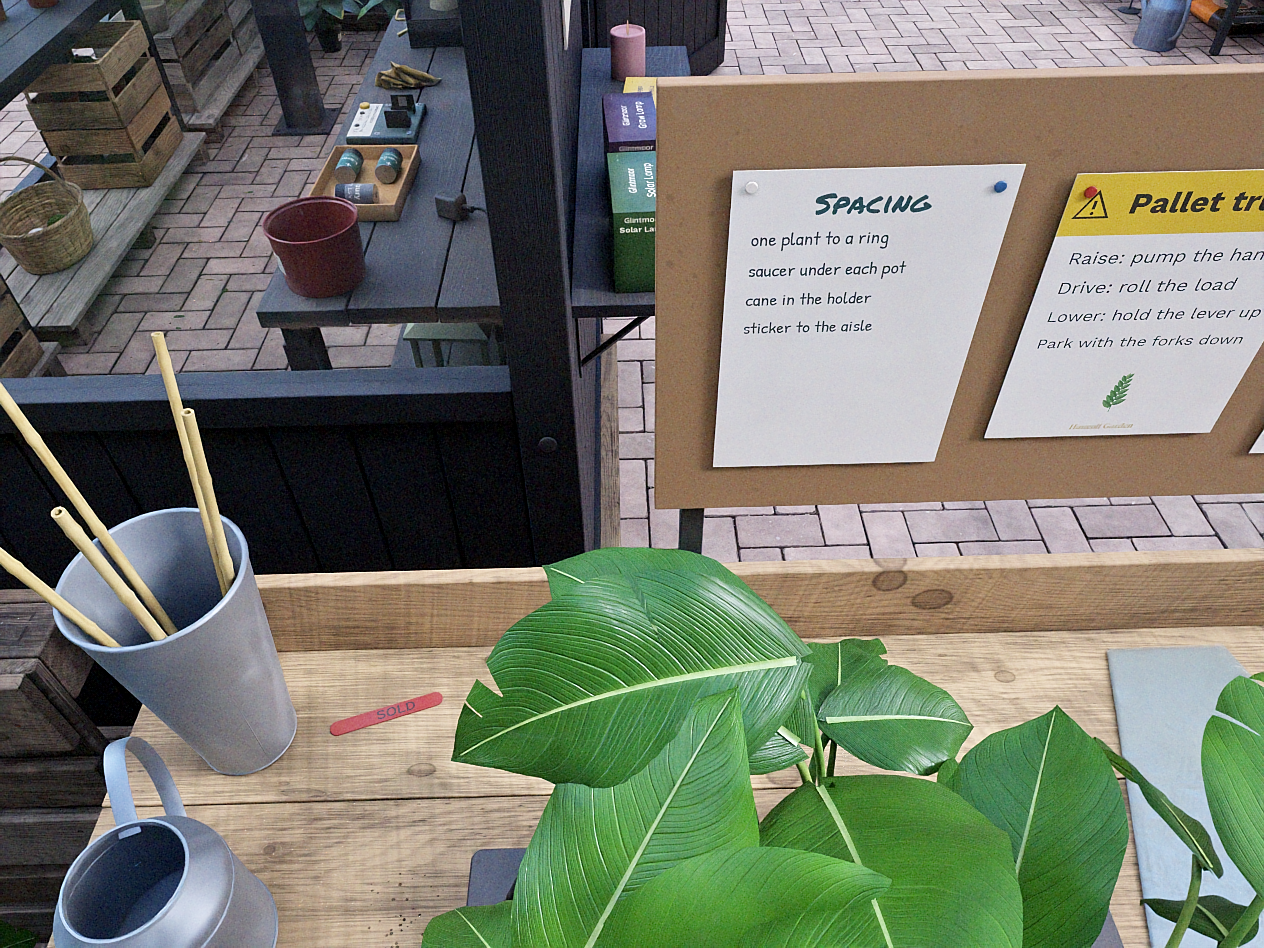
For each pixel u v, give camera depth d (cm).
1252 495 227.3
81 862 71.0
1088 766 47.2
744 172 65.0
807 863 41.9
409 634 101.1
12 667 102.4
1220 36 420.1
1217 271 71.8
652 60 193.0
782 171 65.0
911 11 472.9
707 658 48.1
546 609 46.4
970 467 87.2
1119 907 82.4
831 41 445.2
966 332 75.5
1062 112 62.7
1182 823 59.3
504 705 47.2
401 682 100.0
